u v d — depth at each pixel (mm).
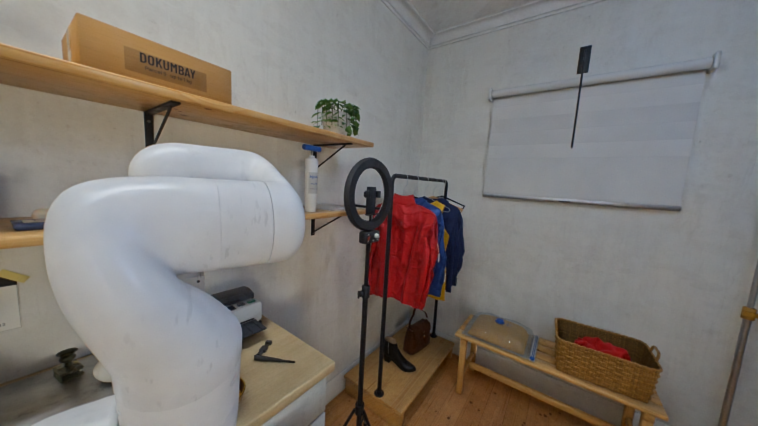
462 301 2206
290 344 887
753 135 1276
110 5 742
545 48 1754
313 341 1540
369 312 1982
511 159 1892
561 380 1815
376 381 1724
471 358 1988
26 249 673
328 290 1593
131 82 585
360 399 1205
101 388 619
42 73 527
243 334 853
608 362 1337
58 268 149
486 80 1987
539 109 1777
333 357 1703
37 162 671
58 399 583
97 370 618
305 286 1442
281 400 663
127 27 774
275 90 1170
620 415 1624
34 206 675
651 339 1534
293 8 1195
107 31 551
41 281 698
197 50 919
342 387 1788
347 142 1214
